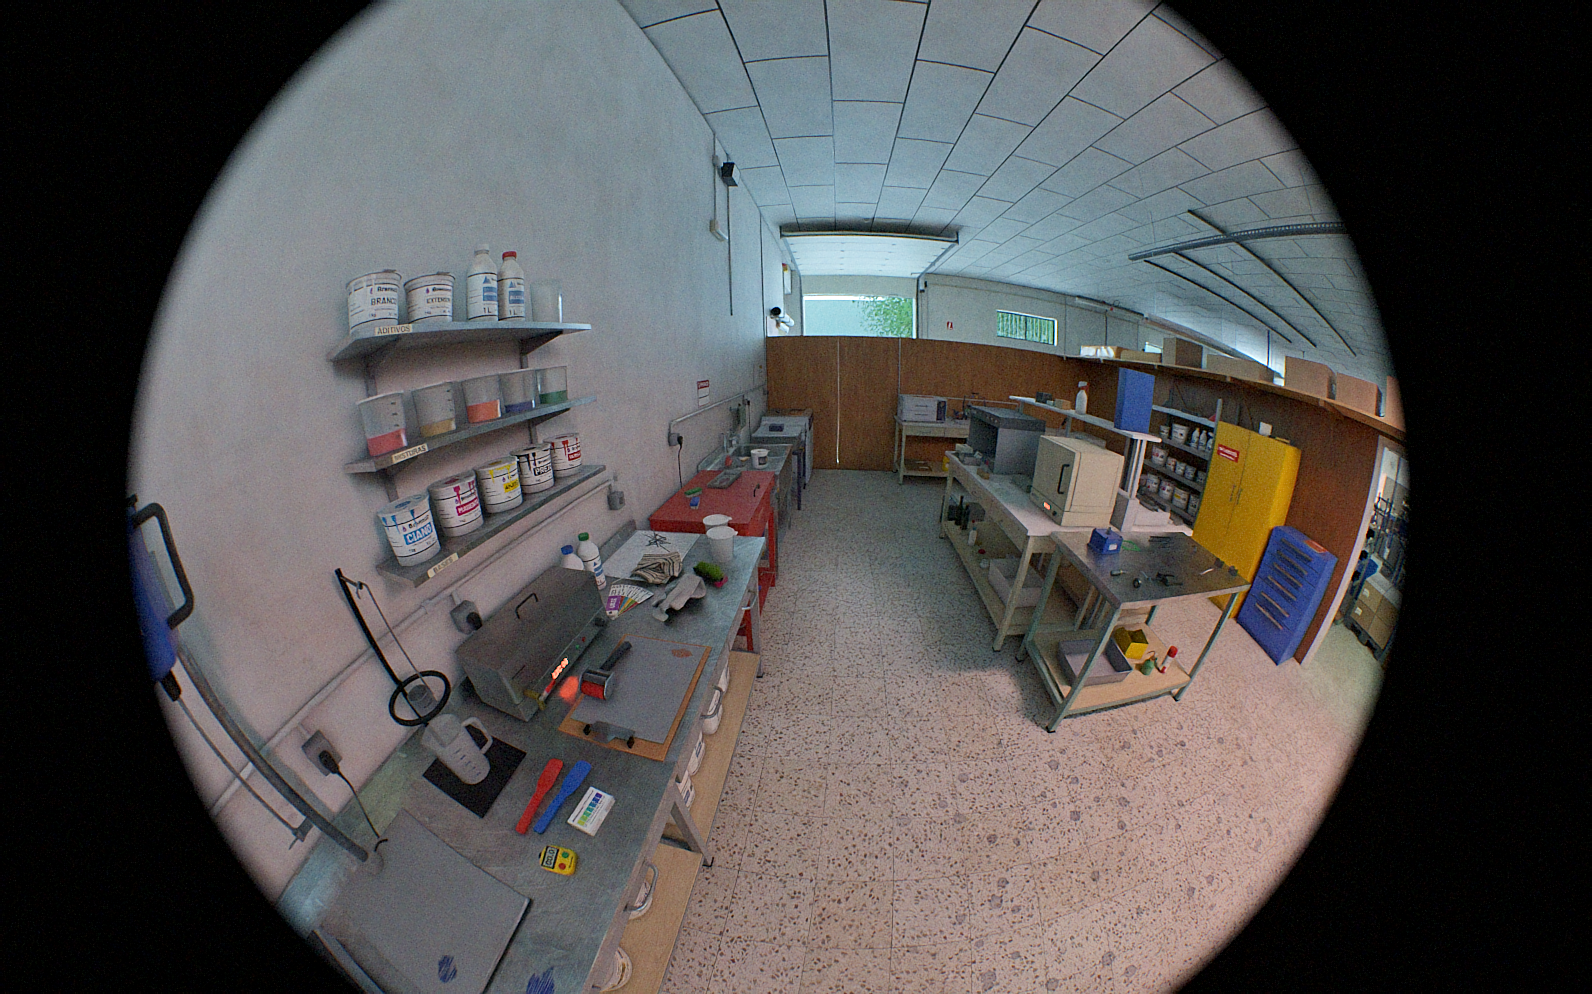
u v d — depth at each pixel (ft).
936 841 3.489
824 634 8.031
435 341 2.149
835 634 8.009
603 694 2.856
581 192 3.778
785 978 1.912
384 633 1.935
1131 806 2.785
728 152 9.357
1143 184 5.437
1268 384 3.596
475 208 2.296
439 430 2.180
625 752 2.441
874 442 18.965
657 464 7.258
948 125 6.664
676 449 8.149
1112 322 23.294
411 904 0.691
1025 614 6.965
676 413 8.032
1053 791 3.665
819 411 18.876
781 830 3.964
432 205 1.812
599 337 4.963
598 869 1.497
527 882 1.268
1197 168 2.963
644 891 2.279
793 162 10.207
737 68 5.002
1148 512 5.352
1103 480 5.298
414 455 1.804
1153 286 14.044
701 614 4.187
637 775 2.254
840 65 4.807
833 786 4.609
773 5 2.888
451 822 1.476
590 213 4.106
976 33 2.731
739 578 4.896
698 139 7.123
